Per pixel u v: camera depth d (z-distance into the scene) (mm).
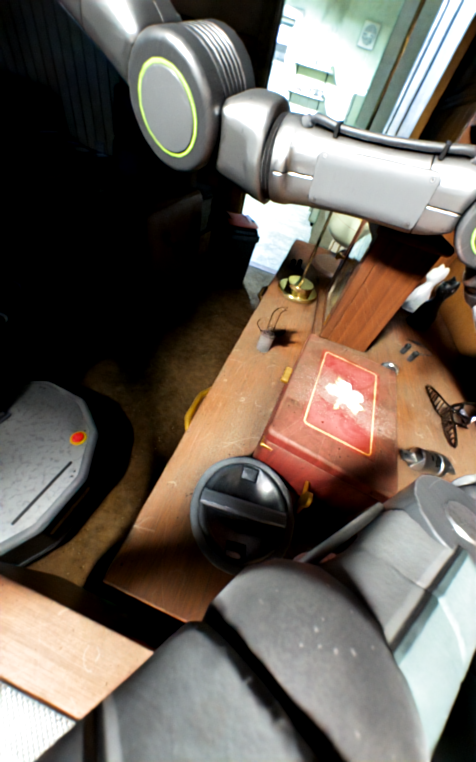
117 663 239
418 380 439
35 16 1834
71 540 853
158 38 213
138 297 1809
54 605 255
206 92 226
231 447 281
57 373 1262
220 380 341
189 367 1477
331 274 638
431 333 567
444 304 645
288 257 678
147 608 786
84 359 1353
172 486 241
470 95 1074
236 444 284
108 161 1836
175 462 257
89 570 814
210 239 2478
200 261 2374
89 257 1601
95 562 830
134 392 1286
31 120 2095
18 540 638
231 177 283
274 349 410
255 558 192
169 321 1709
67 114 2178
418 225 236
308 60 4133
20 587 258
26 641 236
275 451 228
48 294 1626
